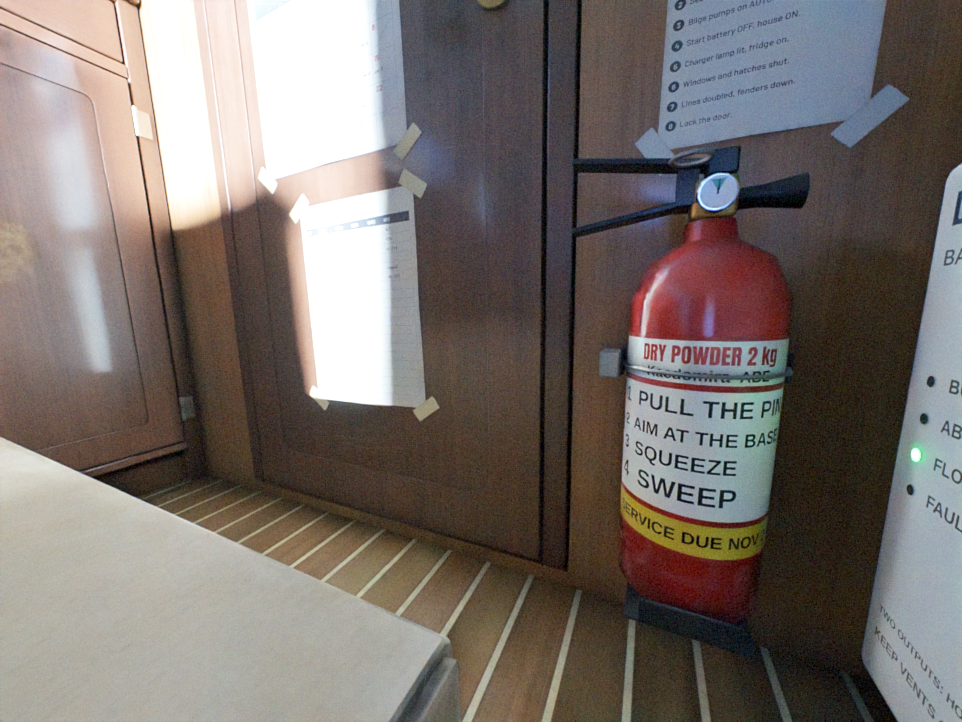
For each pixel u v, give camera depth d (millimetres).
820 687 331
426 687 93
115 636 104
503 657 366
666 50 328
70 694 89
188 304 724
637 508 302
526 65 378
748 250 248
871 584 325
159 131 676
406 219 472
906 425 201
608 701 323
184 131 644
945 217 183
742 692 328
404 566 498
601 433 409
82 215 594
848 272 300
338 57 477
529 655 367
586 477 424
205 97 601
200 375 745
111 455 641
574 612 418
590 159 300
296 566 502
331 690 88
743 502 261
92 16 593
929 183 273
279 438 657
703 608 277
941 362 180
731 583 272
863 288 297
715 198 254
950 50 259
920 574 185
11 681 92
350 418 574
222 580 125
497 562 498
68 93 573
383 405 540
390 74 449
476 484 490
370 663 95
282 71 523
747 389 247
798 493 338
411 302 487
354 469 585
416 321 489
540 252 402
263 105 549
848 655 341
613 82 351
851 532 326
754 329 240
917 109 270
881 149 281
